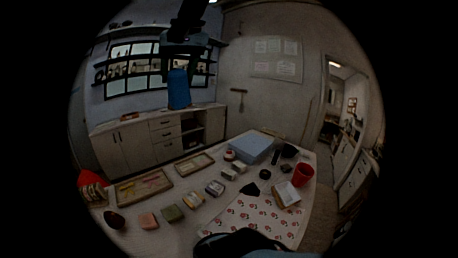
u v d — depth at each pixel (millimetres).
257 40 1334
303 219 210
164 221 206
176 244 139
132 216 160
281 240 156
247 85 1776
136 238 86
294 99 1294
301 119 1287
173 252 105
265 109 1667
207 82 2061
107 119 826
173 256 89
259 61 1468
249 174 483
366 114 396
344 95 1894
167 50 136
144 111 1337
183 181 401
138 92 1144
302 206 271
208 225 233
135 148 1051
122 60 704
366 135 413
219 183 389
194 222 236
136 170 1097
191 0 62
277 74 1347
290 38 955
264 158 612
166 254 87
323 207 697
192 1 64
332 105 2519
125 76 813
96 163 680
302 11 467
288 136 1487
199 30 127
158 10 569
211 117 1964
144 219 165
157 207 248
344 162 933
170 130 1427
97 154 539
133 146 1023
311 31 640
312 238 336
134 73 901
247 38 1448
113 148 771
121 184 252
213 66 2030
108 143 700
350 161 713
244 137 720
